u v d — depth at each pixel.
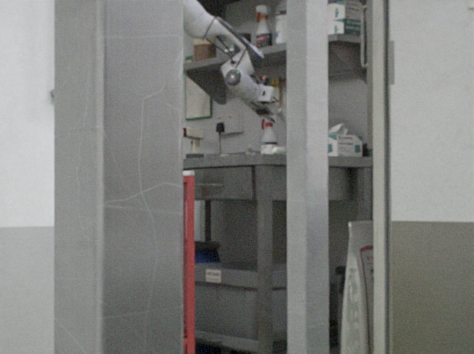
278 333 3.801
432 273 2.451
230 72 3.925
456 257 2.399
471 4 2.370
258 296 3.786
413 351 2.493
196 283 4.216
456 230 2.400
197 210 5.183
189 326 3.735
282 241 4.625
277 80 4.645
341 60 4.314
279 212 4.645
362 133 4.207
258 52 3.977
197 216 5.183
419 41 2.489
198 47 4.862
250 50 3.963
